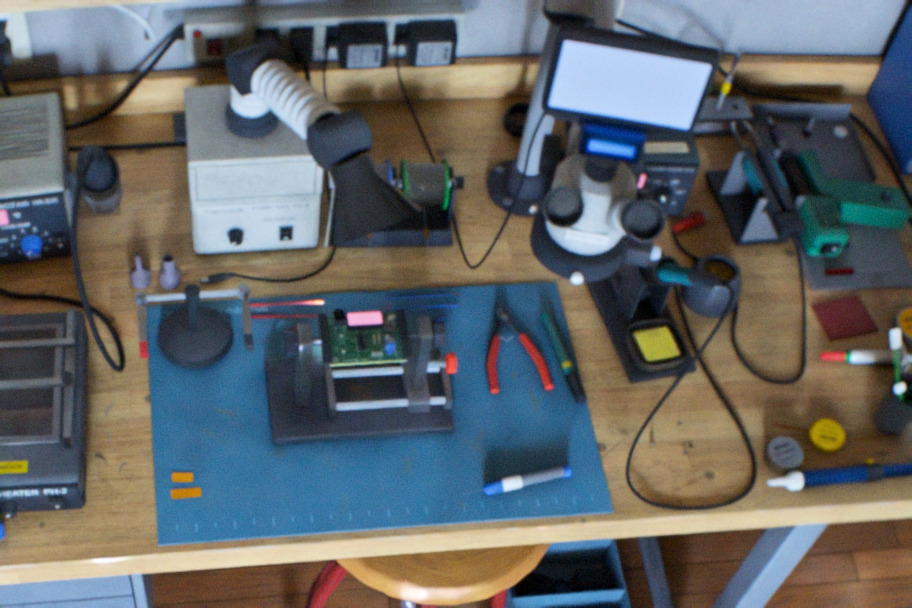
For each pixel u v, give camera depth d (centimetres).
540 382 143.5
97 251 150.5
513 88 162.9
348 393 140.3
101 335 145.0
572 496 137.0
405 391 139.7
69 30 150.2
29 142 142.3
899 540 226.5
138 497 135.7
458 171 157.8
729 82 156.0
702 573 222.3
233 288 148.4
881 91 163.2
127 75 156.5
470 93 163.1
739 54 151.9
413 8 150.1
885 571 223.6
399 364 142.3
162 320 145.9
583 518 136.1
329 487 136.6
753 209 155.5
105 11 148.2
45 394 133.9
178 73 156.8
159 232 152.0
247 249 149.8
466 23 155.2
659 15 156.1
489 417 141.2
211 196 141.1
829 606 220.1
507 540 137.4
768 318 149.1
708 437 141.2
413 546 136.5
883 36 161.0
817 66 162.5
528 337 146.3
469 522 135.4
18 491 129.8
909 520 228.5
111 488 136.1
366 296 148.2
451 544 136.9
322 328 131.2
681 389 144.0
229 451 138.3
